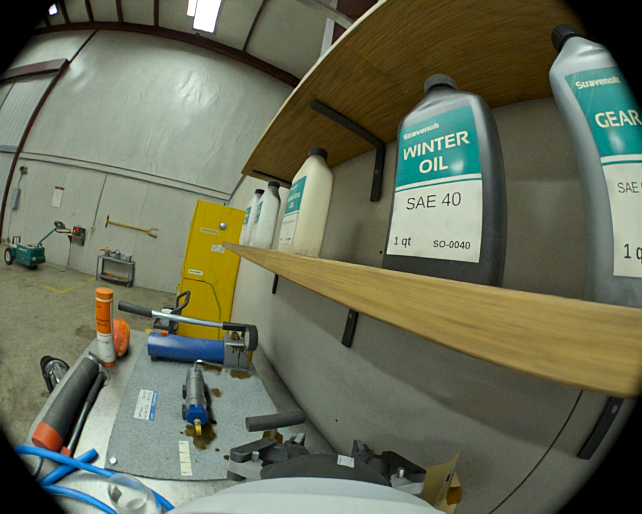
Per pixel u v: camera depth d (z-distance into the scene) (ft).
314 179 1.130
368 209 1.448
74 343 3.289
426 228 0.454
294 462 0.213
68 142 6.696
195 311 4.809
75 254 8.253
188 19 7.766
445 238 0.405
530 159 0.512
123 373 1.177
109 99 7.981
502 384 0.487
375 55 0.640
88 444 0.345
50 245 6.813
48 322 3.010
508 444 0.327
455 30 0.352
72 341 3.290
